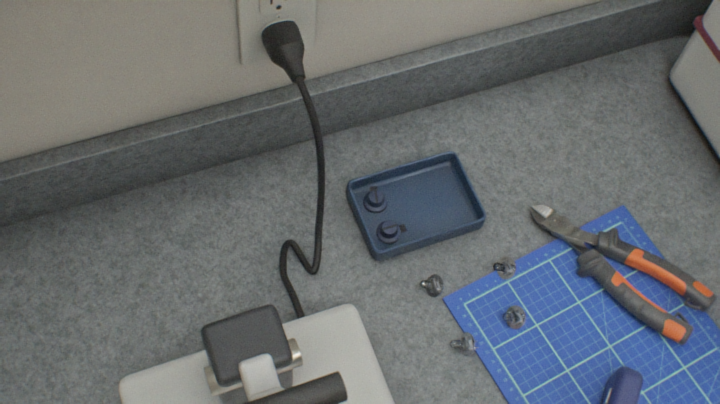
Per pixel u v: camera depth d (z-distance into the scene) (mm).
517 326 838
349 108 908
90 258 855
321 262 868
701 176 942
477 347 831
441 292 847
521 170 932
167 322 830
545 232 899
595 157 945
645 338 848
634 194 927
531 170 933
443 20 872
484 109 966
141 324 827
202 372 733
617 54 1013
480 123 957
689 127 971
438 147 939
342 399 509
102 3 689
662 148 956
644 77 1000
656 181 936
